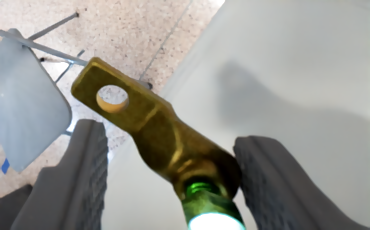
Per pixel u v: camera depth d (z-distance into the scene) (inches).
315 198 2.20
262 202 2.62
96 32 44.11
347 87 6.03
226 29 7.79
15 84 32.24
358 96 5.90
